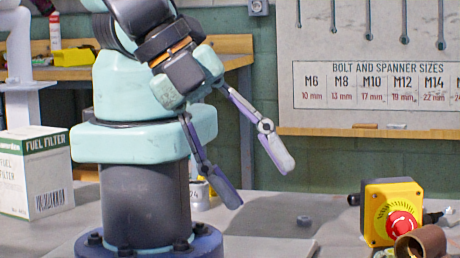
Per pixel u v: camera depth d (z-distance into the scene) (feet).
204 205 3.826
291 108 11.522
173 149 2.545
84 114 2.787
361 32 10.947
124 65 2.530
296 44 11.305
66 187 3.915
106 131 2.542
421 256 2.826
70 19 12.582
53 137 3.819
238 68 11.515
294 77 11.414
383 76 10.964
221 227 3.558
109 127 2.548
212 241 2.740
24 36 9.518
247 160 11.753
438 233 2.698
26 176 3.700
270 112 11.725
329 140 11.497
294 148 11.716
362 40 10.965
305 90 11.396
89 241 2.727
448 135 10.423
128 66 2.530
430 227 2.715
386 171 11.294
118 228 2.640
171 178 2.628
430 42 10.642
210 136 2.859
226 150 12.089
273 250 3.066
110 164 2.606
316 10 11.105
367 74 11.037
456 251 3.080
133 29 1.775
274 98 11.659
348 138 11.392
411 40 10.728
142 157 2.519
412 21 10.671
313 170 11.674
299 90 11.427
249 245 3.139
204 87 1.836
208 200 3.851
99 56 2.669
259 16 11.498
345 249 3.179
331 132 10.980
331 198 3.987
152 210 2.610
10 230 3.601
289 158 1.897
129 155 2.531
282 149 1.895
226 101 11.938
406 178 3.268
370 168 11.367
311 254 3.067
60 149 3.861
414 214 3.147
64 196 3.909
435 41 10.616
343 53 11.096
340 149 11.476
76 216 3.816
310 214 3.713
